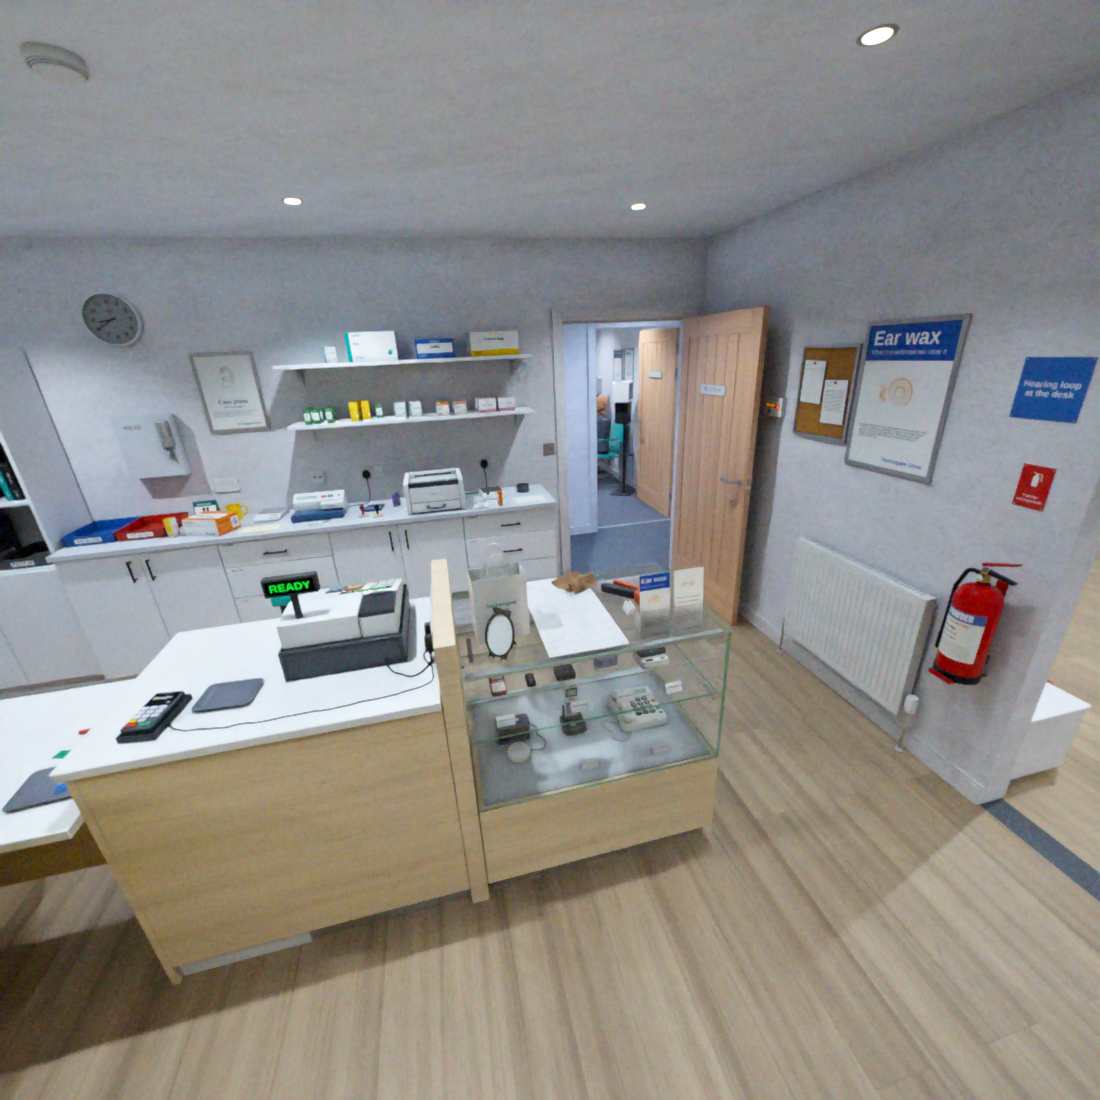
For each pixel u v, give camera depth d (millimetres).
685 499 3808
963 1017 1396
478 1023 1431
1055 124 1519
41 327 2699
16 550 2864
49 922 1749
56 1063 1389
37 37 1059
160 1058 1389
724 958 1556
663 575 1506
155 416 2897
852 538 2484
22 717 1656
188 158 1701
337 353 3073
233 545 2854
